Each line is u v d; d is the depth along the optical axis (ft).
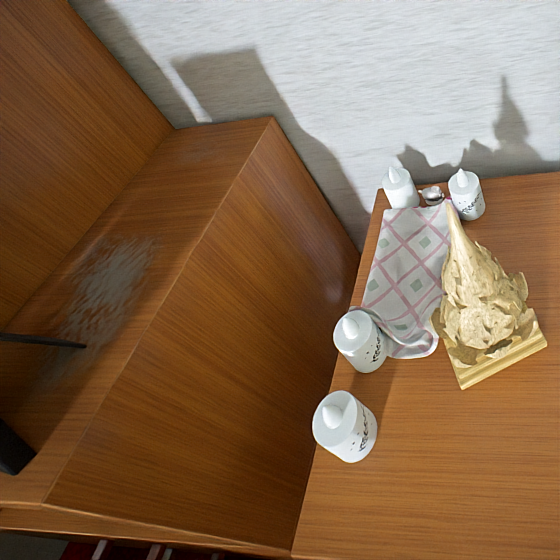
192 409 1.343
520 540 1.095
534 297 1.585
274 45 1.781
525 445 1.246
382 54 1.777
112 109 1.784
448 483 1.216
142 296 1.315
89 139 1.673
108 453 1.077
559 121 1.963
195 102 2.027
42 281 1.454
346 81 1.885
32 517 2.008
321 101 1.972
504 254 1.754
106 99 1.763
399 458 1.288
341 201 2.480
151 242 1.497
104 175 1.715
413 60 1.787
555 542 1.079
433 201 2.028
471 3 1.598
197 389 1.371
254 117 2.069
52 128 1.545
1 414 1.109
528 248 1.751
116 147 1.780
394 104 1.957
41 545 3.139
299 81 1.901
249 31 1.743
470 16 1.635
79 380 1.137
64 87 1.605
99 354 1.187
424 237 1.875
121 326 1.245
